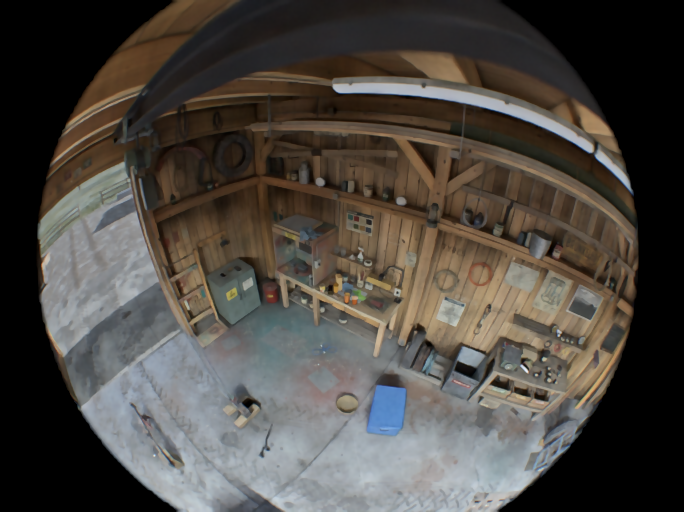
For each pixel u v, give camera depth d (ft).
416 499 5.190
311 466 6.926
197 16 1.249
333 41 0.768
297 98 10.167
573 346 6.095
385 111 7.719
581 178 3.156
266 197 14.192
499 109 2.742
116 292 14.228
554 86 0.464
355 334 13.216
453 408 8.974
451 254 9.331
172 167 9.129
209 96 4.802
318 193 11.428
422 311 11.353
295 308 14.832
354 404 9.561
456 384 9.175
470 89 2.802
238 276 12.407
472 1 0.342
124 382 8.140
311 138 10.802
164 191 9.214
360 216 11.169
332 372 11.082
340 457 7.347
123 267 17.236
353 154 9.348
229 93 5.229
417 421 8.656
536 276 7.305
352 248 12.265
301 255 14.096
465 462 6.339
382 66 5.359
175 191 9.723
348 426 8.636
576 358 6.318
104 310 12.242
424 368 10.171
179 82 1.576
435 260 9.885
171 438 6.568
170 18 0.914
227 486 5.334
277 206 14.206
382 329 10.703
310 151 10.457
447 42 0.577
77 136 1.962
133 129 2.979
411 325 11.505
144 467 4.049
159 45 1.417
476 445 6.973
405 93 3.562
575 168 3.229
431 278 10.346
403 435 8.124
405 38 0.644
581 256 5.658
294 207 13.412
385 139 8.884
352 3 0.622
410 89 3.383
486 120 5.880
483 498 3.967
